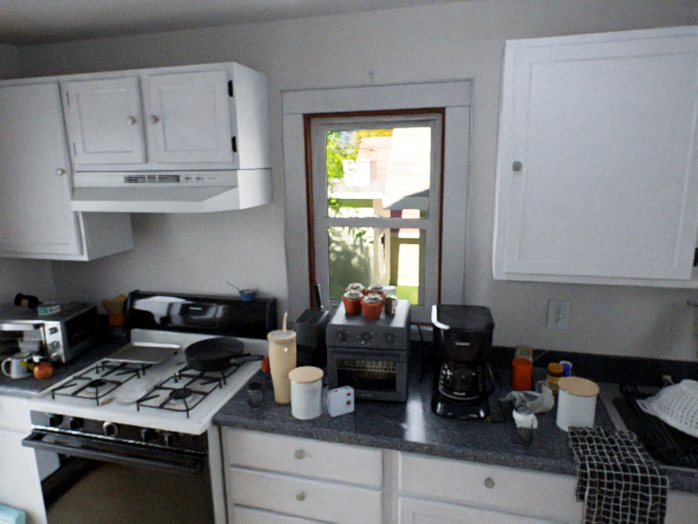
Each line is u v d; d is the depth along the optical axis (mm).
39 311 2136
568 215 1524
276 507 1707
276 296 2214
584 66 1427
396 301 1826
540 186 1528
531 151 1514
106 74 1869
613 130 1442
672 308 1787
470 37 1774
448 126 1842
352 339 1686
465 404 1620
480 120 1825
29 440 1774
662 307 1795
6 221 2139
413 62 1845
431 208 2022
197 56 2070
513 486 1452
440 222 1945
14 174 2072
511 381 1846
